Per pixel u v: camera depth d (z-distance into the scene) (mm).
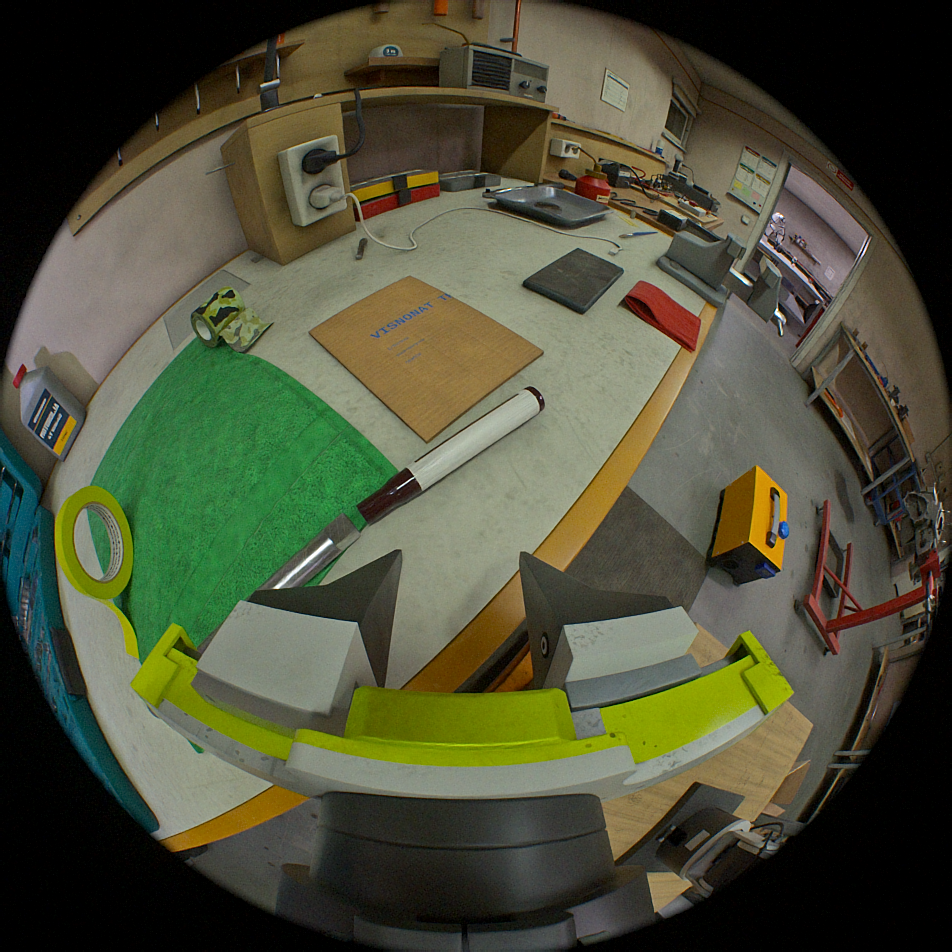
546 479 204
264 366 238
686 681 58
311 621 67
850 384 1258
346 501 189
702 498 1194
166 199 157
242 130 109
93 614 114
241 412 216
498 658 922
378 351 243
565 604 83
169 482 185
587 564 1065
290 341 257
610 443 218
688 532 1125
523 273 313
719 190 1245
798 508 1189
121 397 236
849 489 1286
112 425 215
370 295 280
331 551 161
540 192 473
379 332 253
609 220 462
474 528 189
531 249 347
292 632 62
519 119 404
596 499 200
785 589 987
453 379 231
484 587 174
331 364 242
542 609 90
